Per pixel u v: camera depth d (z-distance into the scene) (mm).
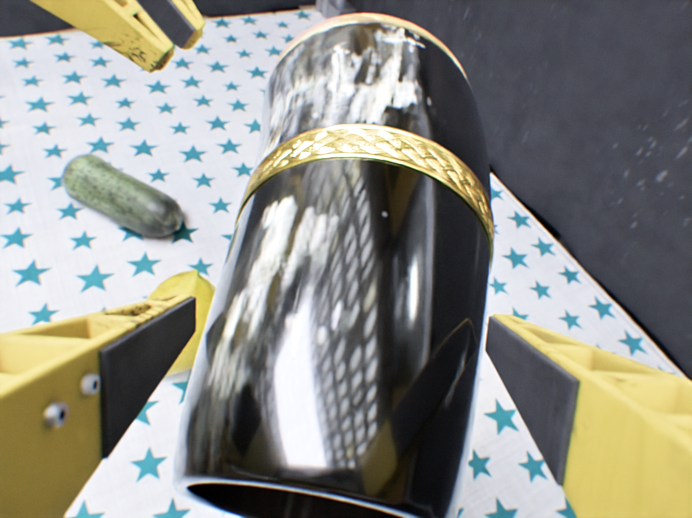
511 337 97
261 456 84
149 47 121
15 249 532
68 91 702
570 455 72
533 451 488
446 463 94
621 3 518
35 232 550
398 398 90
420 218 113
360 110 133
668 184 531
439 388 96
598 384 67
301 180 119
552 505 459
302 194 116
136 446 432
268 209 119
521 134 680
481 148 151
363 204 111
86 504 400
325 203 112
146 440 436
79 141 646
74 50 763
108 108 694
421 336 98
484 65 705
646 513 54
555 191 669
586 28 557
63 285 516
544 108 634
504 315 112
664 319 585
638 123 549
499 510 448
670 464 51
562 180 654
